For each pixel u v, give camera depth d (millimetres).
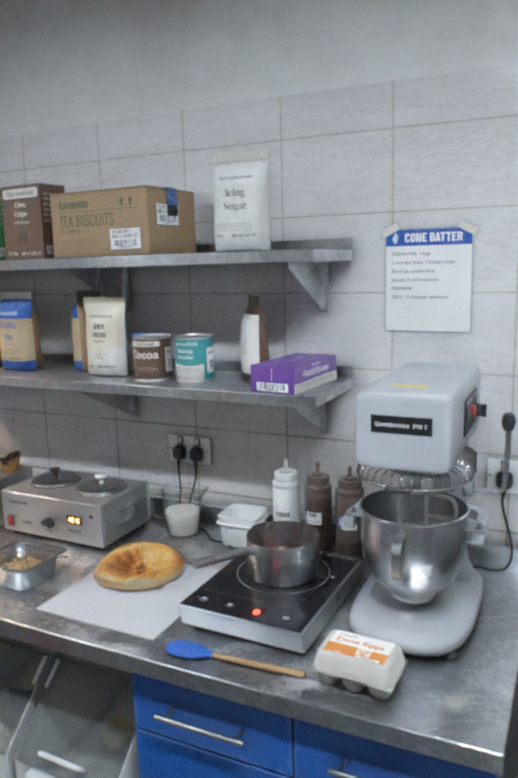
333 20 1632
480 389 1524
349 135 1665
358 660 1183
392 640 1299
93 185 2018
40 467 2318
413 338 1687
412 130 1599
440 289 1631
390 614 1376
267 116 1747
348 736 1192
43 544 1730
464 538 1322
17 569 1662
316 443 1852
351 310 1743
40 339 2215
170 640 1387
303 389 1572
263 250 1627
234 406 1943
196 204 1881
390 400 1234
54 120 2038
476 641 1353
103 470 2198
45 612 1512
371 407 1252
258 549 1470
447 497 1337
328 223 1728
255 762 1293
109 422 2152
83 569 1726
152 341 1748
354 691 1199
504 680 1223
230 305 1891
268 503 1952
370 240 1689
